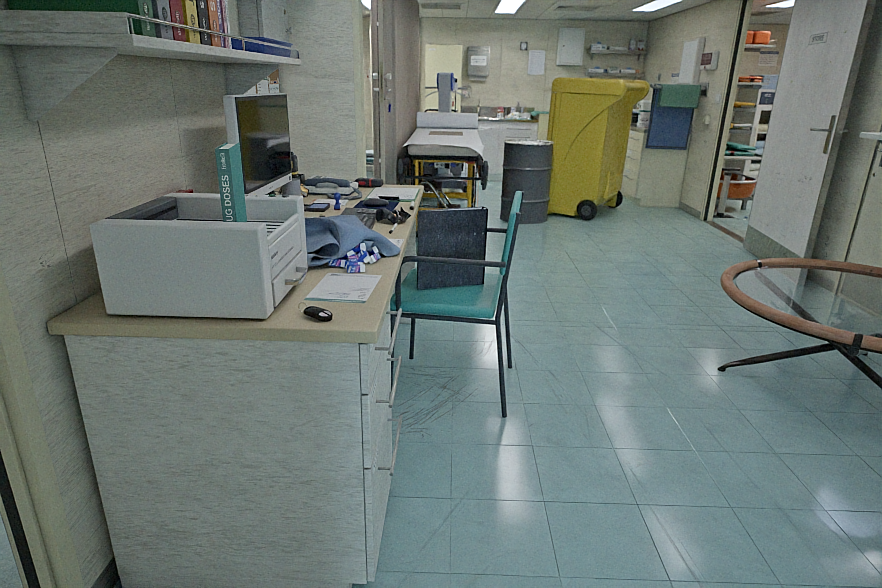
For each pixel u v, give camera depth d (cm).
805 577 154.8
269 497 135.1
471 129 550.9
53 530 124.1
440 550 161.1
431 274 228.3
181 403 126.7
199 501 135.9
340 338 119.8
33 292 116.6
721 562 159.1
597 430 218.7
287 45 202.5
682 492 186.2
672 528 171.0
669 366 270.1
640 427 221.3
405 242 186.2
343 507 135.6
